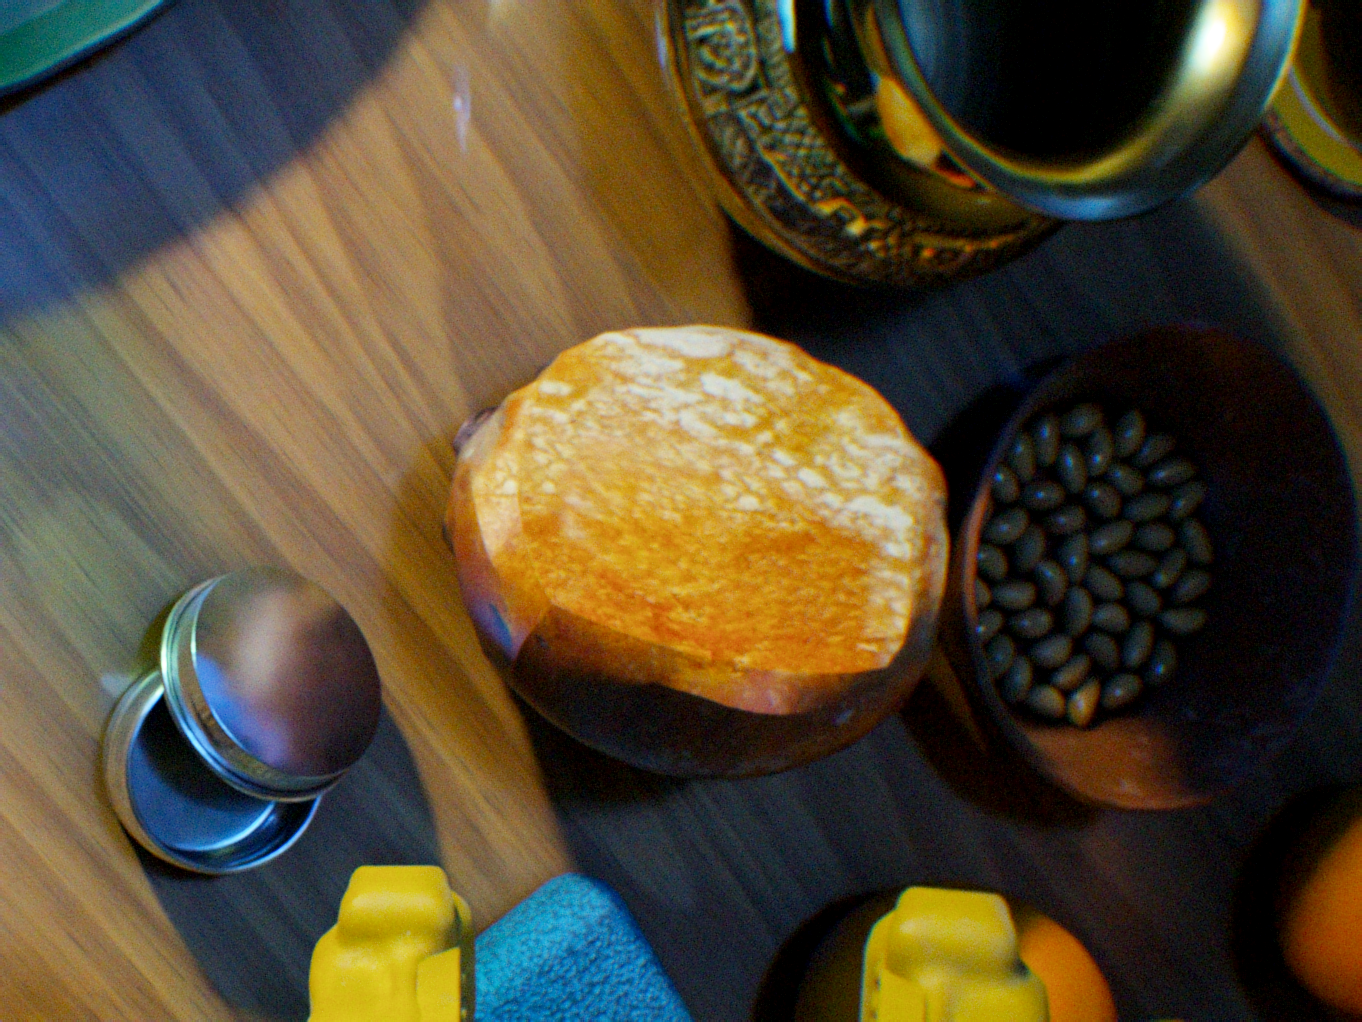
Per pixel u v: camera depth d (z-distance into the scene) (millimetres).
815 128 404
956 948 258
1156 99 405
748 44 402
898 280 431
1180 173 395
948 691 509
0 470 427
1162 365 490
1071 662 507
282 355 444
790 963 503
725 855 494
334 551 453
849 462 422
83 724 439
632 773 483
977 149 382
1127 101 410
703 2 406
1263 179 524
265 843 447
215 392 440
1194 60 404
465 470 423
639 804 485
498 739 471
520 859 476
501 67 454
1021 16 466
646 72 465
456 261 455
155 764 444
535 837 477
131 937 447
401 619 460
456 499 424
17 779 435
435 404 457
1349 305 537
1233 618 516
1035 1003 257
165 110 430
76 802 440
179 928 451
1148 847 535
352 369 450
